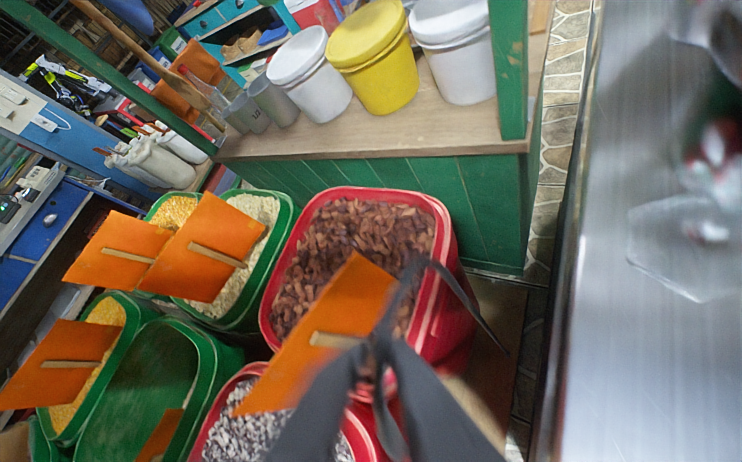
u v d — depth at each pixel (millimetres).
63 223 1757
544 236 1104
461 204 735
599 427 170
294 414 67
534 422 742
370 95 617
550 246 1078
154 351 745
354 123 710
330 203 607
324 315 299
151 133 2130
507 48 345
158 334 742
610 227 213
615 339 184
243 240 606
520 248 859
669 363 168
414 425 69
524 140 467
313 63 631
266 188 1156
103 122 2414
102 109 2527
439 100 603
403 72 587
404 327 416
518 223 725
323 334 306
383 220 511
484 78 501
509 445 884
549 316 729
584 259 212
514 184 585
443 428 63
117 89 796
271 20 2779
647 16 276
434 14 468
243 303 602
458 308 632
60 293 2078
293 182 994
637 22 278
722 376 157
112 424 681
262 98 783
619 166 228
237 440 455
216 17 2366
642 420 164
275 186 1097
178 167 1964
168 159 1907
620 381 175
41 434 756
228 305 609
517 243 834
